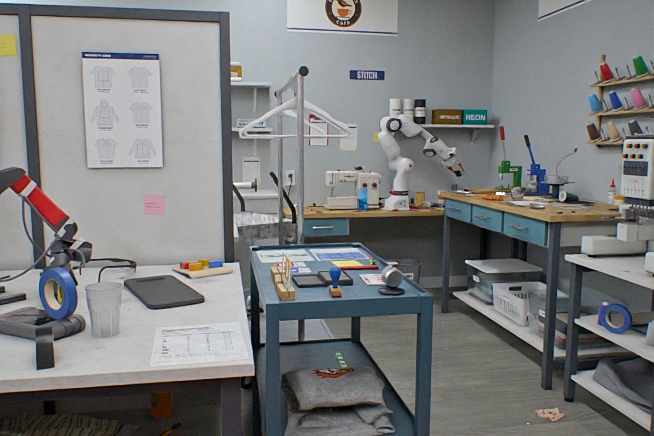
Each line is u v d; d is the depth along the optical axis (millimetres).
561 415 2631
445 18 4762
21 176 1727
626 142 2433
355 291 1423
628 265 2507
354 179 4360
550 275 2860
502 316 3655
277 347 1288
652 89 3087
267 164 4649
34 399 1234
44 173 2195
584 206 3211
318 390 1477
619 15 3328
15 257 2215
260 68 4542
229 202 2328
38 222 2205
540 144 4189
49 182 2203
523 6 4377
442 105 4853
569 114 3831
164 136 2258
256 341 2009
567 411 2699
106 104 2192
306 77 4617
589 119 3624
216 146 2299
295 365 1866
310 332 2607
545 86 4107
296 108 2185
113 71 2182
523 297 3847
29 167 2174
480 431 2511
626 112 3173
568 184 3860
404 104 4653
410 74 4769
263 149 4628
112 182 2245
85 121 2186
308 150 4695
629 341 2422
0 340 1414
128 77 2194
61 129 2186
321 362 1892
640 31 3164
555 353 3006
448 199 4097
